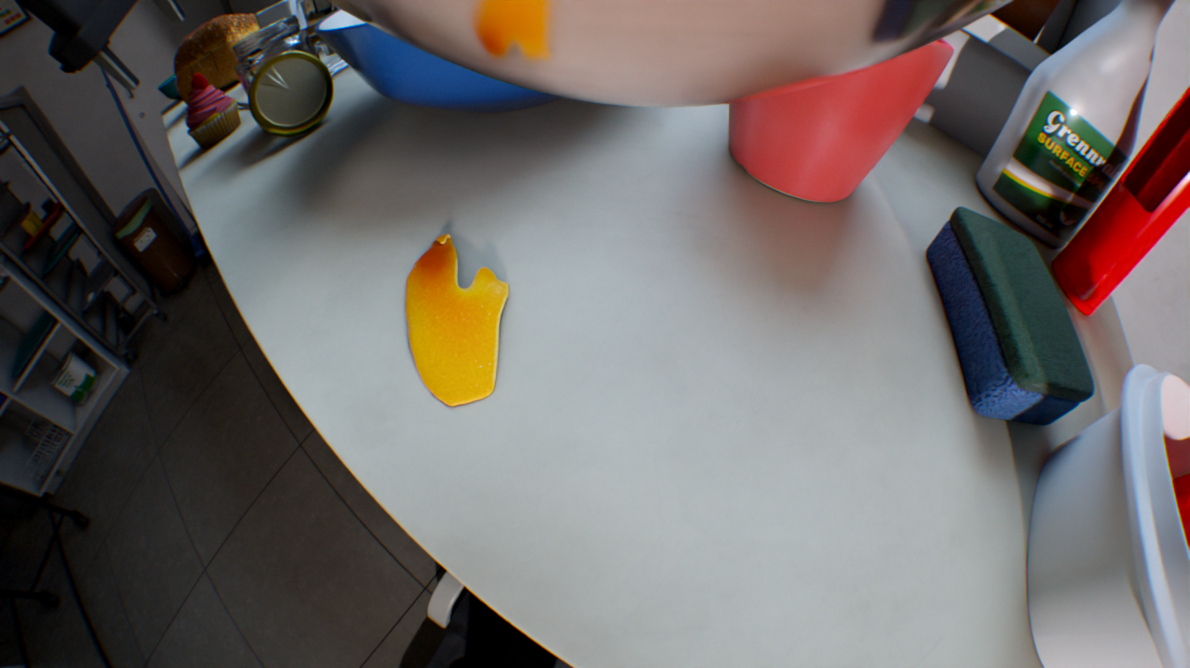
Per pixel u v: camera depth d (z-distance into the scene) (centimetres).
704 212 16.9
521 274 14.8
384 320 13.6
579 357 12.7
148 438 89.5
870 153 14.2
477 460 10.7
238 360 112.8
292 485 89.1
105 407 92.8
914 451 10.3
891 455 10.3
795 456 10.6
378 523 85.7
